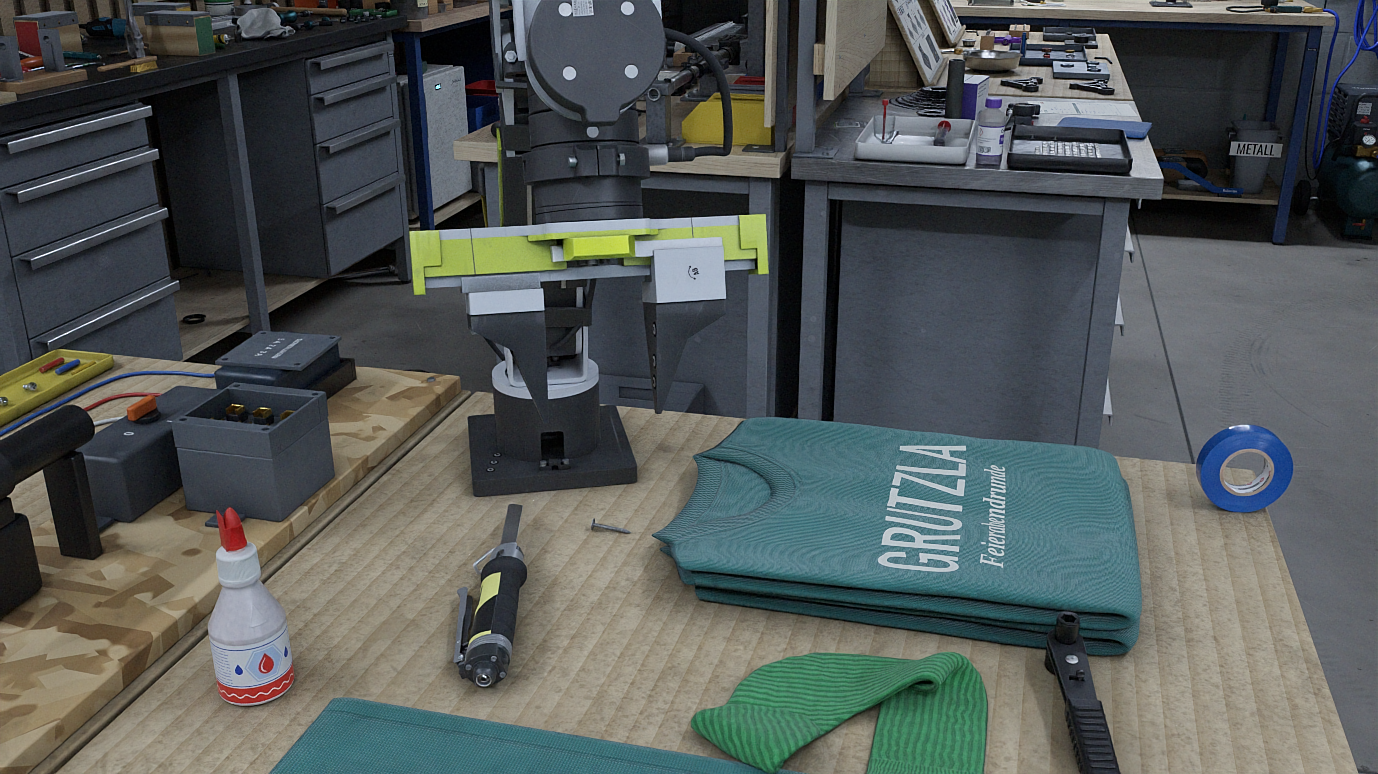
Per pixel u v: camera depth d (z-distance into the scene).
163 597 0.892
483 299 0.635
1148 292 4.406
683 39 0.633
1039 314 2.361
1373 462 3.129
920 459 1.063
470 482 1.102
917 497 1.006
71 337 2.838
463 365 3.749
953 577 0.877
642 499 1.072
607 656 0.857
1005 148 2.250
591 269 0.662
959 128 2.357
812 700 0.804
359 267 4.685
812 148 2.193
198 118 3.886
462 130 4.842
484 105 5.008
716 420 1.227
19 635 0.847
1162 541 1.004
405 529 1.023
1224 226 5.235
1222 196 4.995
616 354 2.791
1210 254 4.848
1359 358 3.804
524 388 1.082
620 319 2.757
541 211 0.648
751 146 2.245
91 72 2.987
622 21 0.573
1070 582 0.874
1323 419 3.377
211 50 3.290
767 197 2.236
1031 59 3.221
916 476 1.035
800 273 2.910
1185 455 3.168
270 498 0.988
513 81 0.869
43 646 0.835
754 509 0.999
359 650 0.863
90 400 1.274
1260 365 3.749
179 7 3.460
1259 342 3.934
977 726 0.779
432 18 4.296
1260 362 3.773
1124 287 4.459
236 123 3.418
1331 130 5.241
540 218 0.650
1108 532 0.955
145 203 3.090
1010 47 3.480
